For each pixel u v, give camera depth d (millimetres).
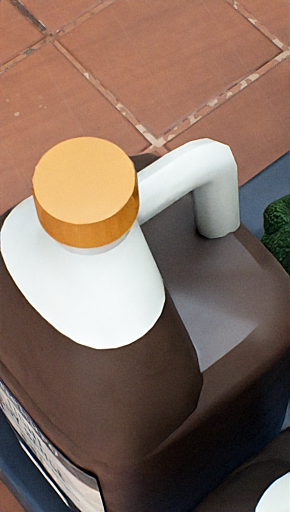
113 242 489
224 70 1036
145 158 624
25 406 579
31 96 1030
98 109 1021
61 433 557
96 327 505
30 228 513
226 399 566
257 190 817
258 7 1070
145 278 506
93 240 474
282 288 584
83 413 531
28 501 717
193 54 1046
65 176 474
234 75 1033
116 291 499
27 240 514
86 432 539
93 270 494
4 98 1030
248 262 584
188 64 1041
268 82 1028
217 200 555
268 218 717
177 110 1017
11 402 618
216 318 570
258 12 1068
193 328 567
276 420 674
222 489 512
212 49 1048
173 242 591
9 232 530
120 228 477
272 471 491
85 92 1030
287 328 577
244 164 988
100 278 496
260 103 1018
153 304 512
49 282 506
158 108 1019
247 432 639
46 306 513
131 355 513
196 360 554
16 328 539
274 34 1055
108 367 513
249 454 682
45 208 467
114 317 503
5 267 531
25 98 1029
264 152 993
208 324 568
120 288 499
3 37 1064
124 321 505
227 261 585
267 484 480
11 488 817
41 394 549
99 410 526
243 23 1061
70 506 701
